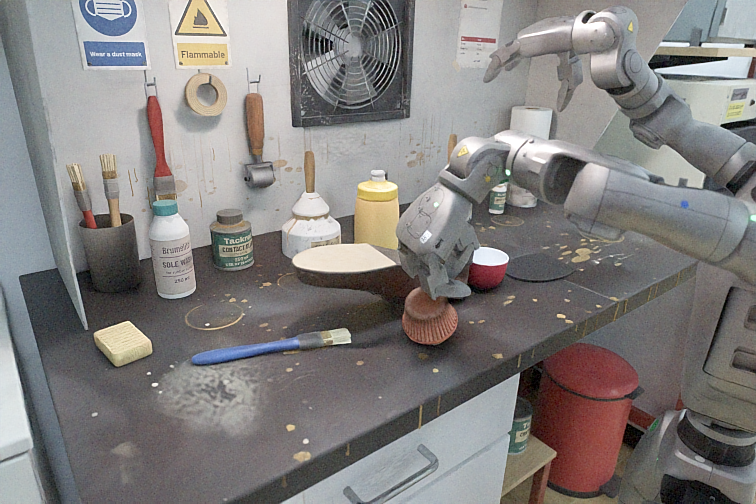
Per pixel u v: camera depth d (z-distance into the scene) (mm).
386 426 564
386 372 644
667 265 981
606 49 677
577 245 1066
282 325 742
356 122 1135
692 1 1339
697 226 465
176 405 577
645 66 692
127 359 642
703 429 697
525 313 793
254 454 512
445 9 1184
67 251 667
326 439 534
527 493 1585
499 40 1323
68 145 814
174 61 869
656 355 1611
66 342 688
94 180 853
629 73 678
